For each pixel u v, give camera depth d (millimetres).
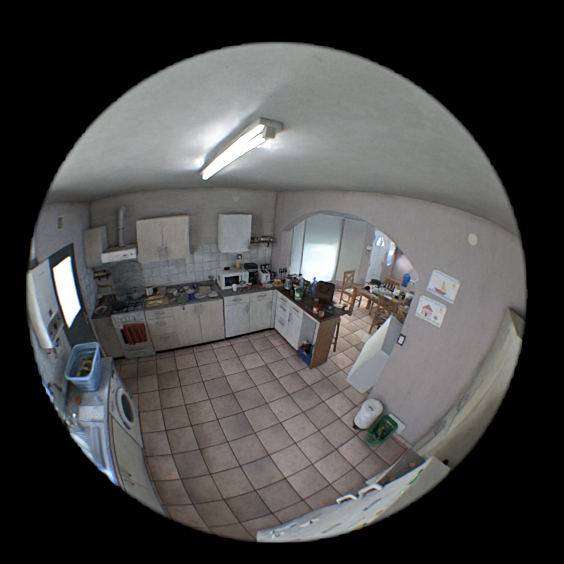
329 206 2363
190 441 1622
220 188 2874
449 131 212
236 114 451
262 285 3412
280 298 3377
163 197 2474
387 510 164
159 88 192
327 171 1247
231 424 1950
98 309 2147
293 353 3293
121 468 608
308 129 558
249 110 426
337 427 1974
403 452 1451
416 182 876
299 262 4898
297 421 2071
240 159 1095
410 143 427
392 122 340
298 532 323
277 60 166
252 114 456
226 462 1472
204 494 1036
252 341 3508
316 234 4889
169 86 202
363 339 3729
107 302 2344
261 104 386
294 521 685
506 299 696
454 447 545
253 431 1898
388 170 851
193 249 3065
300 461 1557
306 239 4796
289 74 222
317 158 950
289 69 201
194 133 581
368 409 1830
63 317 1157
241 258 3532
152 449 1358
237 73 214
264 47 114
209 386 2449
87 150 328
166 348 2837
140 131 417
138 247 2309
